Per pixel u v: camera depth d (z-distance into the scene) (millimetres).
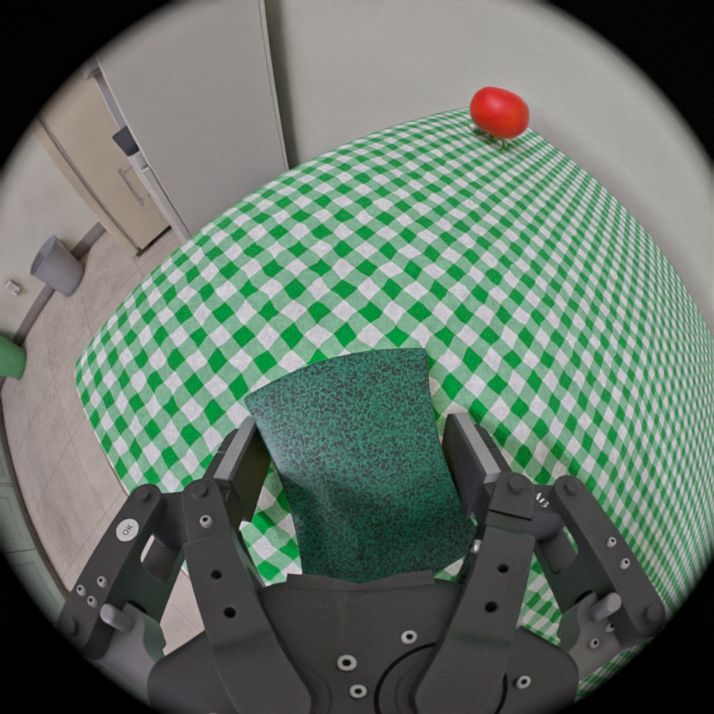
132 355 120
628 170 172
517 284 145
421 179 168
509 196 172
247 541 101
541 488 66
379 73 311
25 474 630
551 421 122
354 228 149
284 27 269
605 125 152
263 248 140
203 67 252
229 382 122
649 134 108
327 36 268
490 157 187
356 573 77
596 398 125
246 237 142
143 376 118
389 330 133
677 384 131
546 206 173
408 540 81
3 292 576
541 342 135
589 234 169
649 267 165
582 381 129
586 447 116
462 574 51
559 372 130
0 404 702
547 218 168
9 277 584
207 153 444
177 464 109
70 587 479
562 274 151
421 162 173
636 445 115
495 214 163
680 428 119
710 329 167
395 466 89
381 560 78
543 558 56
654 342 139
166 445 111
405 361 100
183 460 110
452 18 148
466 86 250
